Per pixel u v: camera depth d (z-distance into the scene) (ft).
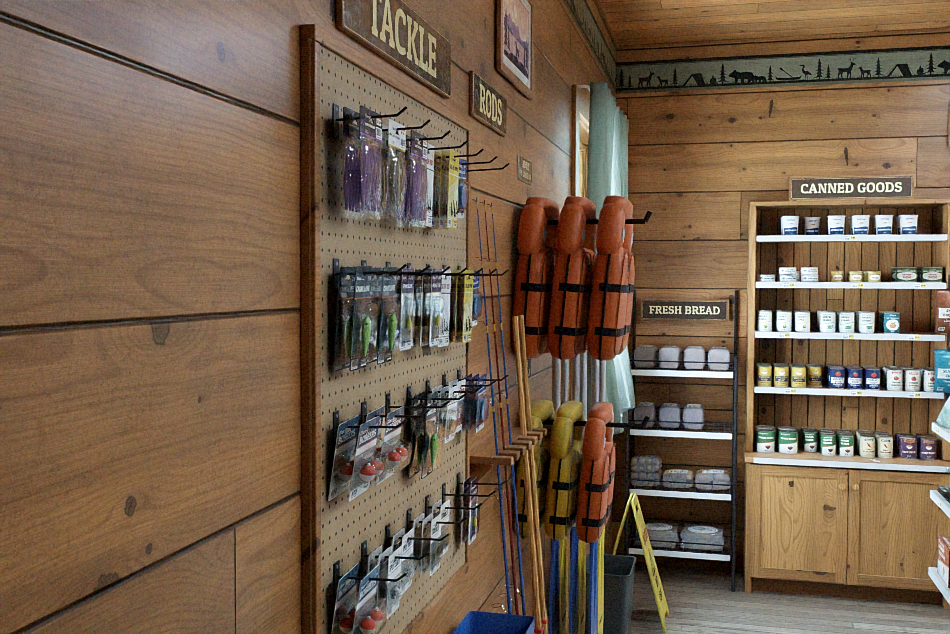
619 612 13.562
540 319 9.263
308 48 4.613
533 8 9.915
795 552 16.257
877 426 17.102
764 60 17.398
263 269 4.293
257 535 4.269
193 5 3.698
